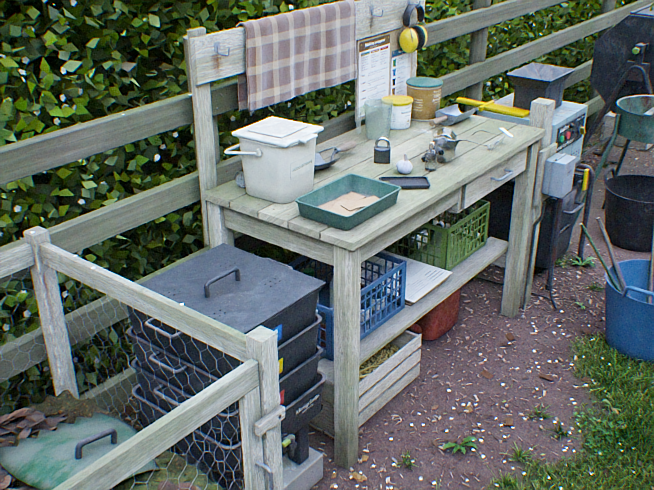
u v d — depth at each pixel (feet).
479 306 11.722
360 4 9.572
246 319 6.704
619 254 13.192
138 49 8.871
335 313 7.822
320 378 7.834
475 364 10.386
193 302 6.964
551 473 8.403
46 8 7.953
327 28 9.103
